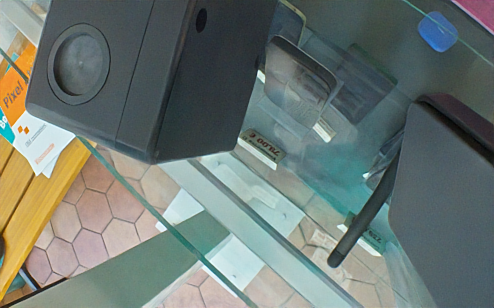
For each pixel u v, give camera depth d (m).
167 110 0.120
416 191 0.064
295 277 0.206
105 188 1.383
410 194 0.066
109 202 1.376
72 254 1.447
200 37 0.125
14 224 0.952
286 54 0.283
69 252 1.453
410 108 0.065
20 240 0.943
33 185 0.922
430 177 0.059
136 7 0.122
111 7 0.126
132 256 0.666
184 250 0.789
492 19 0.152
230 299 1.187
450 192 0.053
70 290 0.506
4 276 0.972
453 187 0.052
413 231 0.065
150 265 0.673
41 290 1.323
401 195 0.070
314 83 0.286
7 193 0.962
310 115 0.348
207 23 0.127
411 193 0.066
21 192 0.941
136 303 0.562
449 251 0.053
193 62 0.126
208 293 1.217
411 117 0.065
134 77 0.121
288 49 0.281
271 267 0.212
